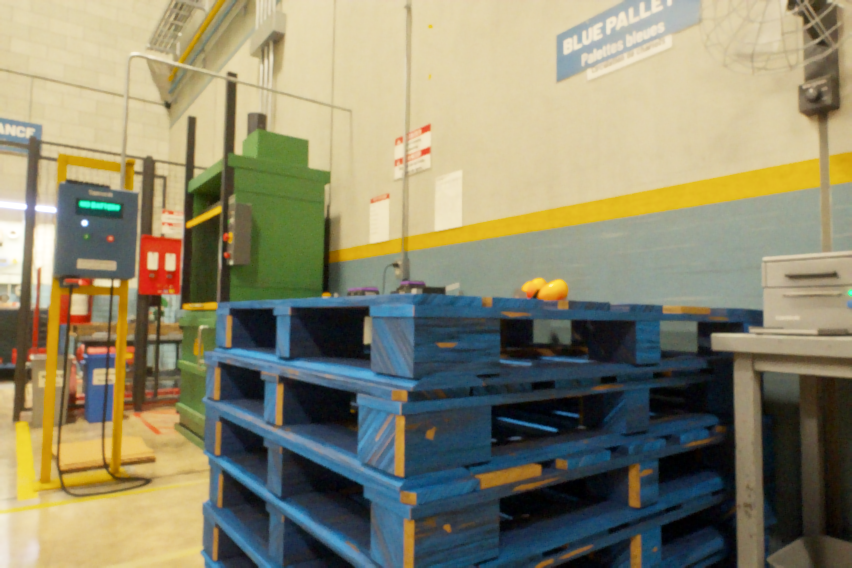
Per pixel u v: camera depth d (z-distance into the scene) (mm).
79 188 2639
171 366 7495
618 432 1161
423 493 809
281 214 3520
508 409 1560
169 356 7618
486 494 878
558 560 984
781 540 1551
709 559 1321
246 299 3366
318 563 1178
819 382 1454
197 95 7060
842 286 1224
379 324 902
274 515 1198
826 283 1248
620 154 2028
